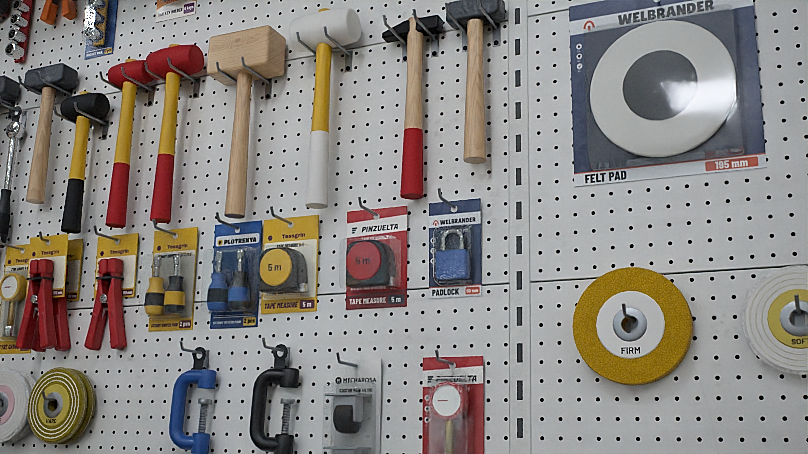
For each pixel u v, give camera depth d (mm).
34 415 1542
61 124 1731
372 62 1465
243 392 1424
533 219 1289
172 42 1659
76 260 1625
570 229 1263
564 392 1214
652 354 1150
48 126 1702
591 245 1245
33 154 1685
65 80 1699
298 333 1406
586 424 1193
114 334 1526
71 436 1509
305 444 1358
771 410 1103
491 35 1385
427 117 1399
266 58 1477
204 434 1407
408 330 1330
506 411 1241
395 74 1441
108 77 1638
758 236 1156
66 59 1767
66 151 1709
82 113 1626
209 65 1523
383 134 1425
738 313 1145
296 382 1366
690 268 1183
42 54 1800
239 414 1417
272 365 1413
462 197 1343
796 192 1149
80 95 1656
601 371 1172
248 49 1495
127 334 1547
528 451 1215
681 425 1143
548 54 1338
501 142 1337
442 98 1395
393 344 1335
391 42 1458
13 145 1742
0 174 1771
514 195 1308
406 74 1432
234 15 1611
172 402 1444
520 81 1345
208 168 1555
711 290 1165
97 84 1715
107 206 1633
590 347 1185
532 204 1295
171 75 1578
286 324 1419
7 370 1593
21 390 1567
